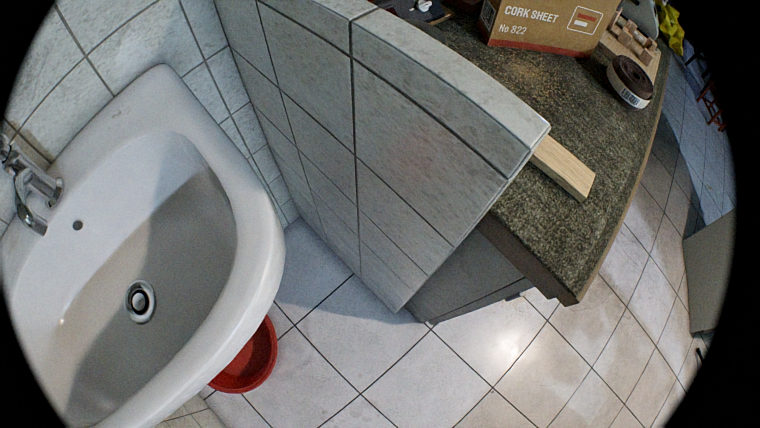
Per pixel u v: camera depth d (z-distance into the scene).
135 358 0.359
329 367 0.979
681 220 1.162
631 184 0.336
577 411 0.870
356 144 0.366
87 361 0.340
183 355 0.246
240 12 0.347
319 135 0.439
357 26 0.217
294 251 1.129
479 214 0.266
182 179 0.425
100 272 0.400
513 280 0.375
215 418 0.868
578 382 0.918
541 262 0.304
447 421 0.900
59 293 0.346
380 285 0.861
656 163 1.294
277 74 0.402
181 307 0.394
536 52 0.422
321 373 0.971
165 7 0.338
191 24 0.394
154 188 0.416
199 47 0.440
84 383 0.312
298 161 0.633
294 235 1.151
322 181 0.592
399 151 0.301
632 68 0.366
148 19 0.330
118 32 0.306
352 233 0.690
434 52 0.203
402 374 0.970
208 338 0.253
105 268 0.404
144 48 0.360
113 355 0.356
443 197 0.295
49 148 0.315
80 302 0.377
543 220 0.317
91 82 0.321
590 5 0.322
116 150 0.333
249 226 0.294
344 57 0.258
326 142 0.437
